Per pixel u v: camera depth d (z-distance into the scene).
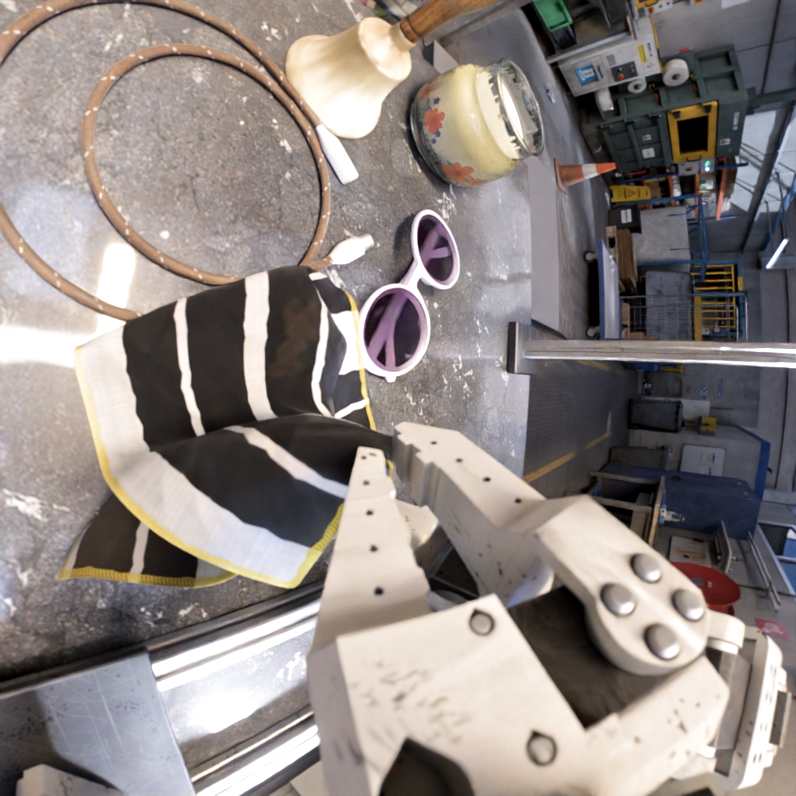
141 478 0.104
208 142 0.146
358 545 0.069
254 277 0.154
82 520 0.119
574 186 3.040
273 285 0.158
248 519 0.102
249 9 0.143
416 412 0.286
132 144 0.119
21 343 0.099
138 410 0.135
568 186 2.879
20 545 0.099
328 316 0.179
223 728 0.163
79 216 0.110
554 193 2.307
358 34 0.148
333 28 0.188
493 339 0.374
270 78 0.163
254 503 0.101
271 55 0.160
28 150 0.089
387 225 0.247
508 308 0.398
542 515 0.068
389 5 0.341
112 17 0.096
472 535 0.082
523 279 0.428
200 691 0.155
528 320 0.443
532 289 1.990
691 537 2.947
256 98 0.160
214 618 0.166
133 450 0.127
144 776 0.106
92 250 0.116
